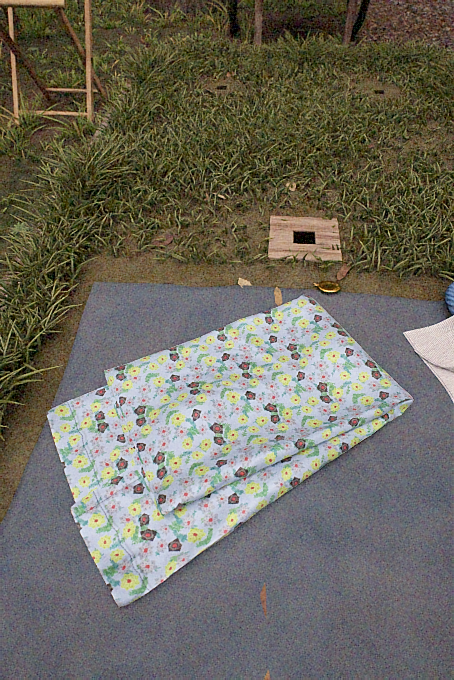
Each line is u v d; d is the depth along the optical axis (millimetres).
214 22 2678
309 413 492
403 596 383
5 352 528
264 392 507
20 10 2870
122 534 413
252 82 1166
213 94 1097
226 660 353
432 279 654
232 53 1230
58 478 453
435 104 1059
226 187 806
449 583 390
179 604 380
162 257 691
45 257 647
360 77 1184
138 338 576
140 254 696
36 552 408
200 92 1107
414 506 428
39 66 2272
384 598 382
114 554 401
